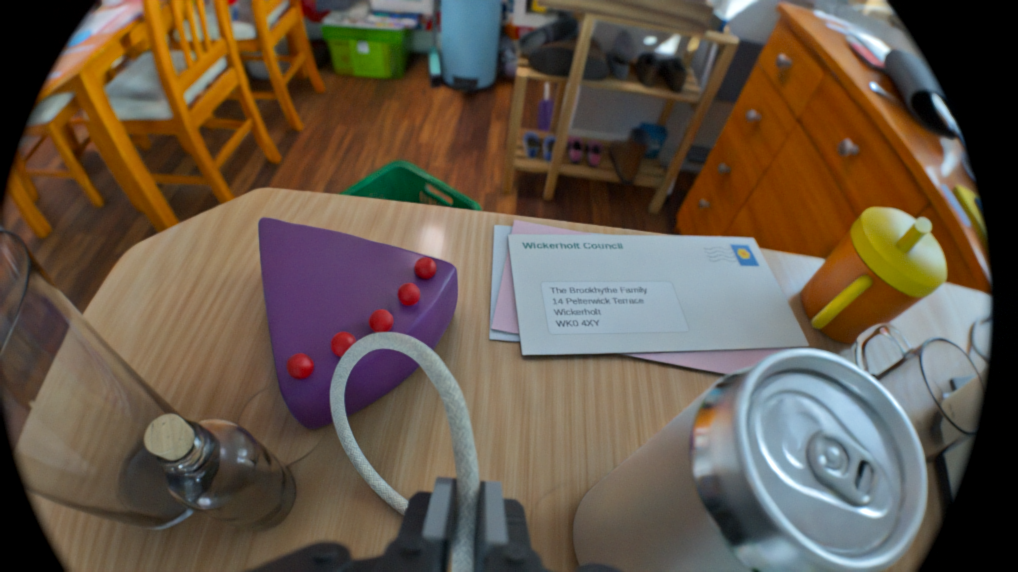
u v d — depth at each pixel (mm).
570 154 1695
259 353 273
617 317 307
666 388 282
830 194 832
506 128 2009
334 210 353
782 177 1002
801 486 97
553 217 1683
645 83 1373
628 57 1332
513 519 120
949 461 240
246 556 207
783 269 356
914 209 619
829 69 836
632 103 1723
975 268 479
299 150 1807
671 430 134
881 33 1077
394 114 2010
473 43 1967
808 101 911
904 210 641
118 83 1240
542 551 221
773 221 1028
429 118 2010
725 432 107
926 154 612
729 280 337
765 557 93
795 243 937
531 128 2026
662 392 280
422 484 236
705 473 106
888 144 677
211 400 252
